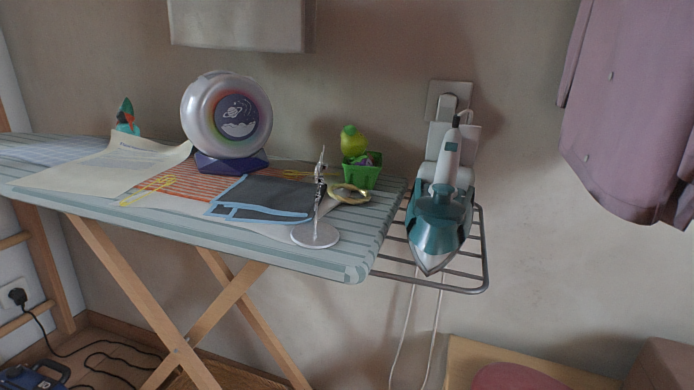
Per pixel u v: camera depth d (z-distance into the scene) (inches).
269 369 47.04
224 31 26.92
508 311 32.48
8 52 41.25
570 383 29.77
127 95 37.80
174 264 45.50
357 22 27.60
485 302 32.91
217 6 26.33
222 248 19.12
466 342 33.39
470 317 34.03
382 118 29.73
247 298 37.49
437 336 36.12
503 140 27.28
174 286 47.16
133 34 34.73
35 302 49.08
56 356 51.28
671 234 25.90
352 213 22.71
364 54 28.31
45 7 37.06
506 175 28.16
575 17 23.13
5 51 40.97
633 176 11.63
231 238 19.08
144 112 37.89
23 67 41.35
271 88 32.04
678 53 9.88
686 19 9.75
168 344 29.76
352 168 25.52
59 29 37.53
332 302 39.08
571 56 22.04
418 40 26.66
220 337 47.96
